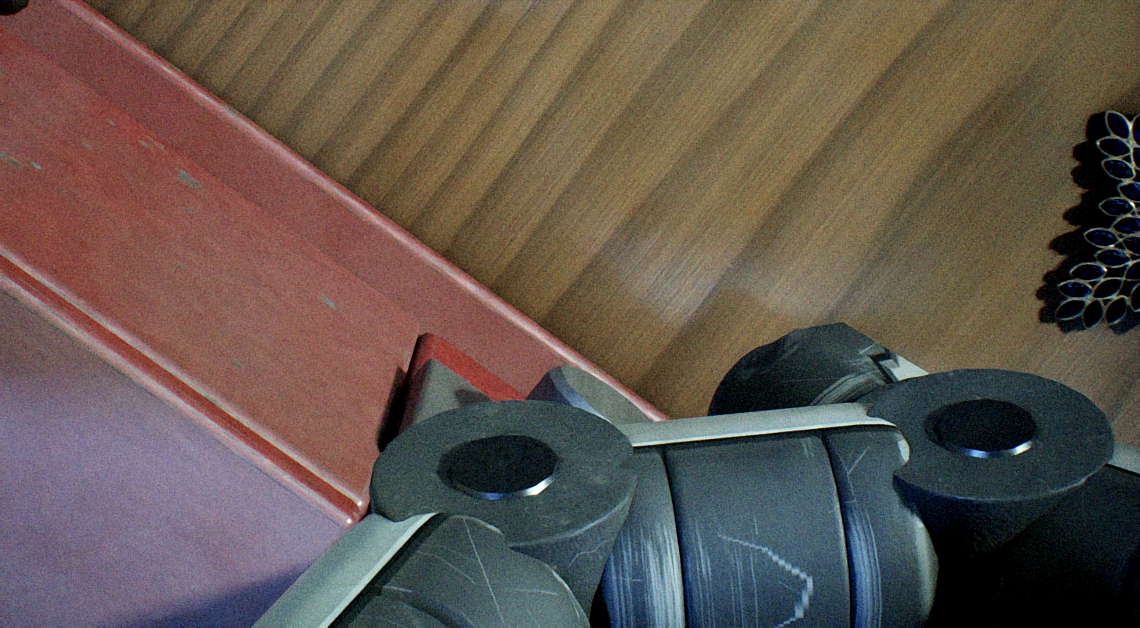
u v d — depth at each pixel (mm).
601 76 627
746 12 622
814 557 213
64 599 488
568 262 636
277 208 629
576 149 630
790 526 213
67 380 479
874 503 214
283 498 481
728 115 627
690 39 624
